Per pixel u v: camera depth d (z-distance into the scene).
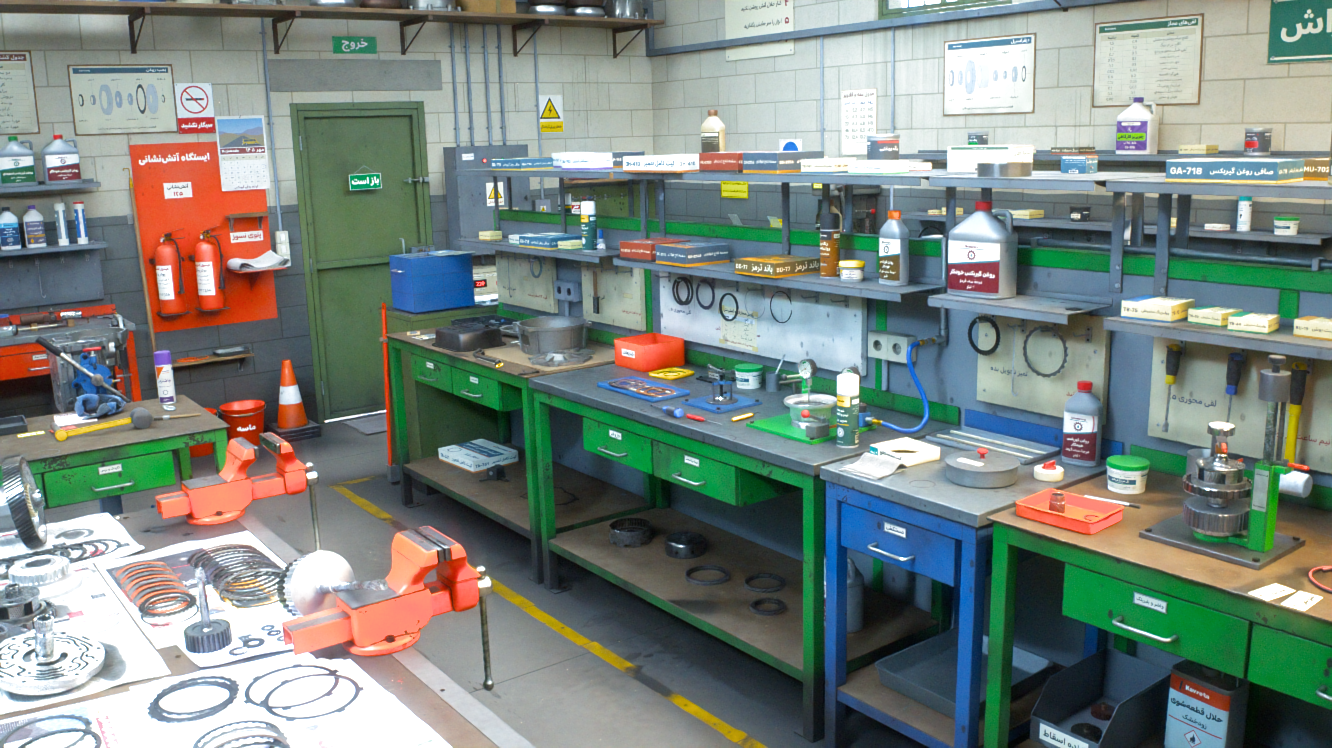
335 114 7.148
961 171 3.477
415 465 5.599
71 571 2.480
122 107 6.373
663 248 4.213
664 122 8.516
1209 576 2.272
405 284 5.690
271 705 1.918
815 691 3.316
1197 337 2.588
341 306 7.411
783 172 3.741
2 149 5.893
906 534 2.918
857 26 6.759
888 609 3.752
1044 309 2.943
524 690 3.726
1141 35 5.360
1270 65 4.895
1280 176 2.471
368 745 1.783
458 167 7.517
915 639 3.577
